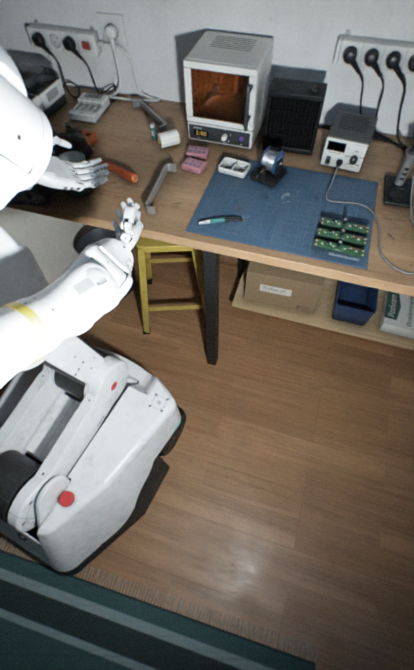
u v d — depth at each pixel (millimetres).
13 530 1084
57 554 1061
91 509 1041
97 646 1140
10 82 324
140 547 1280
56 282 534
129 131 1242
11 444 1047
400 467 1403
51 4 1203
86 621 1172
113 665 1116
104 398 1084
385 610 1179
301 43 1088
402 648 1130
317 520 1314
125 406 1144
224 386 1586
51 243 1619
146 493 1247
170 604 1193
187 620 1169
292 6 1026
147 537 1295
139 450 1090
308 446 1449
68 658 1126
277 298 1574
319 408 1528
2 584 1226
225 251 973
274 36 1094
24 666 1118
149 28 1175
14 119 317
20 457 1020
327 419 1504
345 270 913
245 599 1199
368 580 1220
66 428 1014
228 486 1378
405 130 1192
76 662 1121
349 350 1667
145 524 1316
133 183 1100
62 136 1018
